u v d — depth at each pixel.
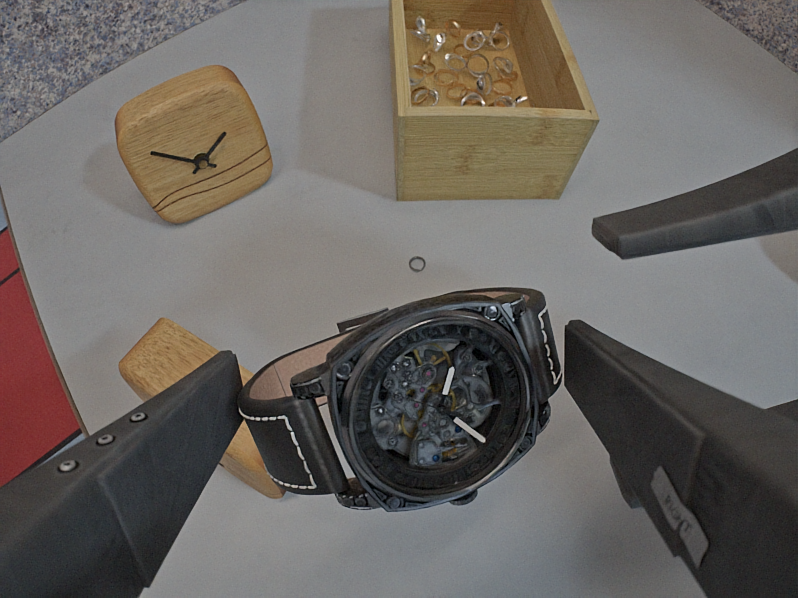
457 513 0.263
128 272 0.327
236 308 0.317
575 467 0.275
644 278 0.333
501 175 0.331
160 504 0.072
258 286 0.324
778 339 0.312
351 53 0.432
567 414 0.289
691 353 0.308
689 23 0.489
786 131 0.415
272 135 0.385
